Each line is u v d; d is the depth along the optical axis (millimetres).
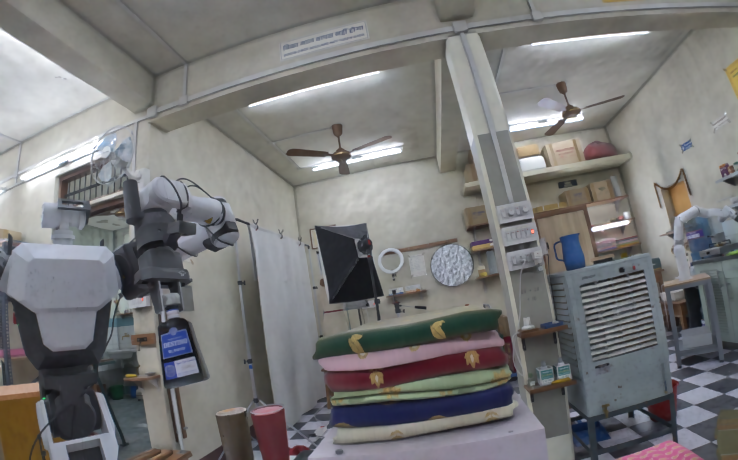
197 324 2641
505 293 1979
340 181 5503
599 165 4639
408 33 2228
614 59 3228
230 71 2400
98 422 740
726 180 2686
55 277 694
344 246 3001
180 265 723
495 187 1968
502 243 1912
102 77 2031
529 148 4783
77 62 1827
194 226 691
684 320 3241
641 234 4557
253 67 2371
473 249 4747
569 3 2098
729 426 1392
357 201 5406
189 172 2917
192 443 2203
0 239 2281
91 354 745
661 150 3758
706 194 3104
